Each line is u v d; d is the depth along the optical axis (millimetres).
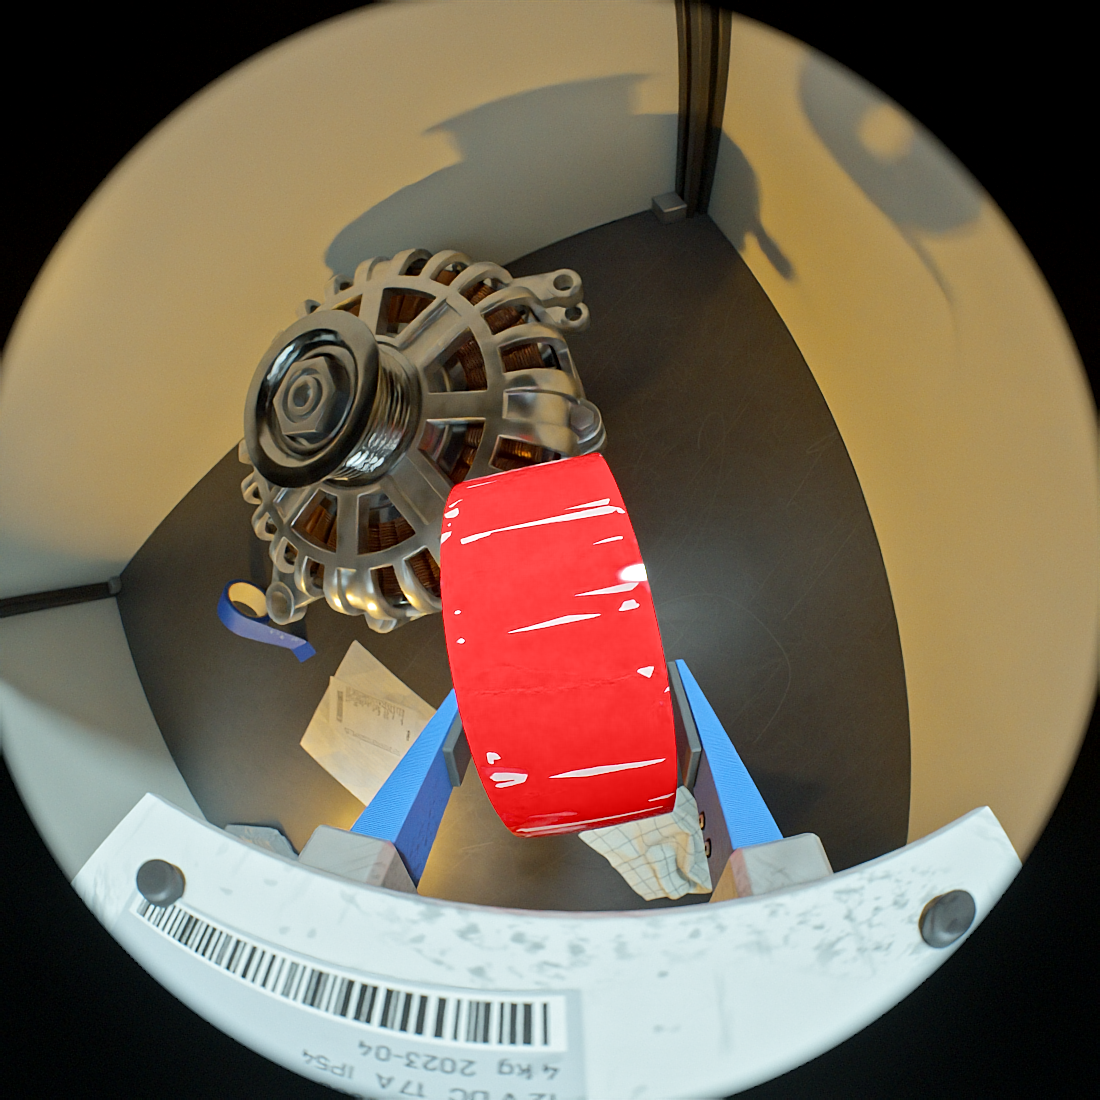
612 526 82
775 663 396
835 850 386
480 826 475
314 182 203
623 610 75
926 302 158
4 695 237
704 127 222
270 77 84
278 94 103
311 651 502
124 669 596
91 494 353
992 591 187
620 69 167
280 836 553
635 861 436
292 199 208
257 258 246
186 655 570
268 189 184
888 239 156
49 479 256
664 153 286
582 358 414
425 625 466
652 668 72
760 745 404
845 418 343
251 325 321
